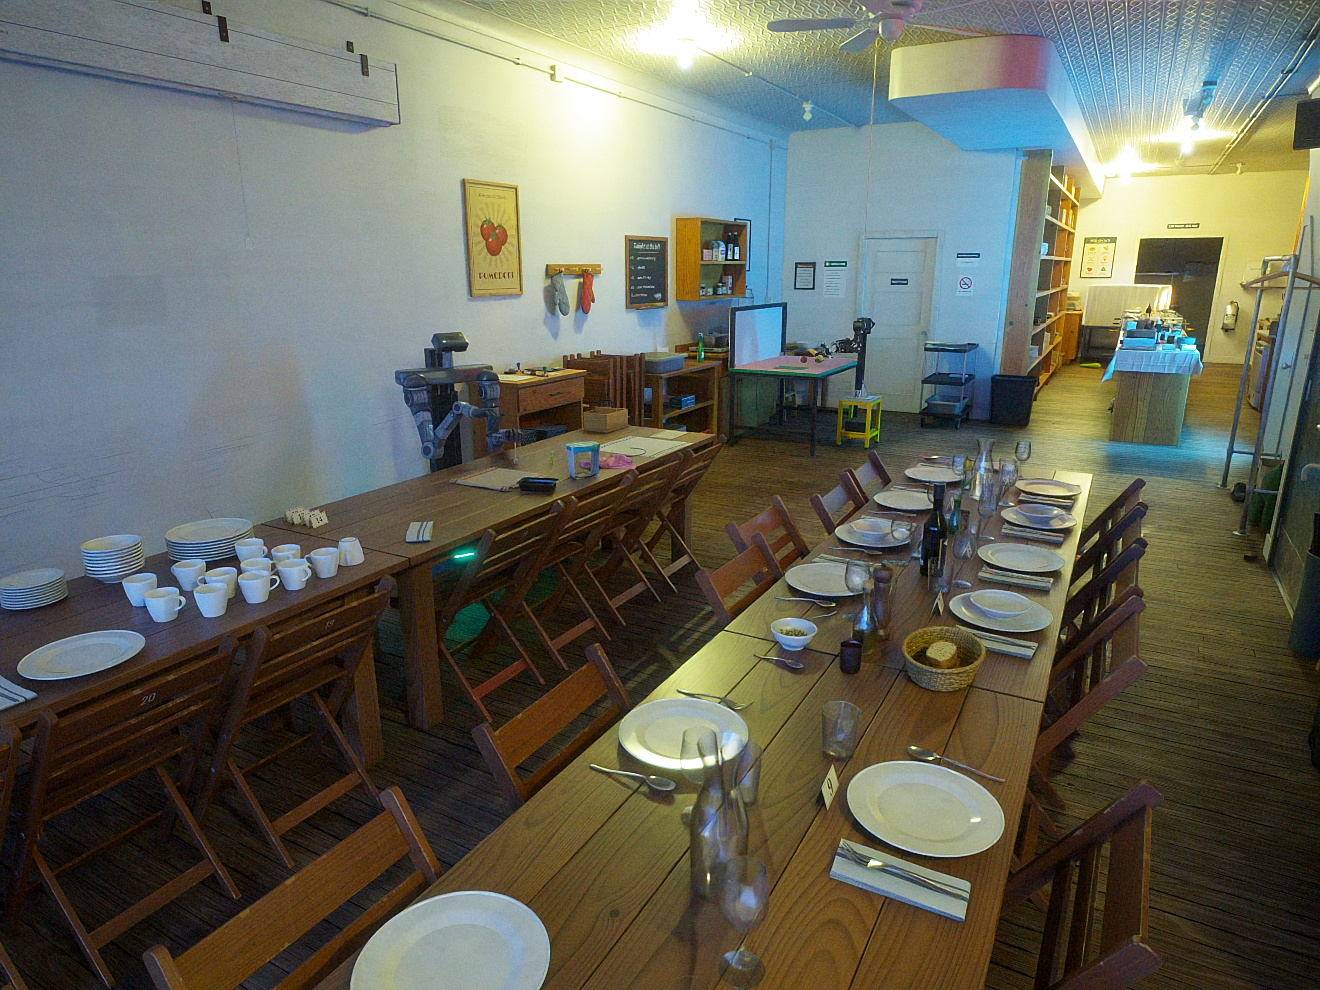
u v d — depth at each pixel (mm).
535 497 3545
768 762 1648
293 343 4368
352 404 4758
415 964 1158
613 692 2035
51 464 3437
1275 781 2825
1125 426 8221
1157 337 8641
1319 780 2829
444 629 3161
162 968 1118
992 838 1395
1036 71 5789
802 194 9907
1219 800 2727
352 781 2711
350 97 4358
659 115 7263
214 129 3850
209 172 3856
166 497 3881
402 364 5049
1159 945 2145
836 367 7944
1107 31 5608
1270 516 5493
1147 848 1376
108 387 3593
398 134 4791
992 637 2169
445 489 3677
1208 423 9225
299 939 2176
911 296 9595
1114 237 15261
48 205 3304
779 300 10298
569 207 6304
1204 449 7924
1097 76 6949
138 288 3648
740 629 2252
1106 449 7936
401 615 3069
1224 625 4053
